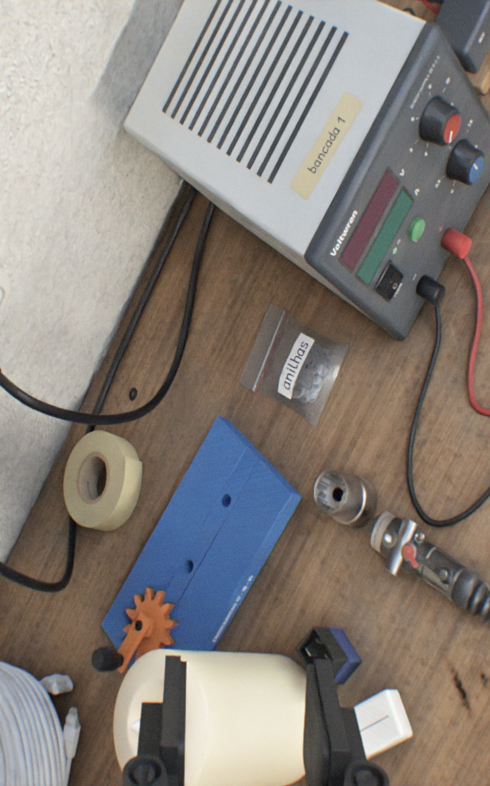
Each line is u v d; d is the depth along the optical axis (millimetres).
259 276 710
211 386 714
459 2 613
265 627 637
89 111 680
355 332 648
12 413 746
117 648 685
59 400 779
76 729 704
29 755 673
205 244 751
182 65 603
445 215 581
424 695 560
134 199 749
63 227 707
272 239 571
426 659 565
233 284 724
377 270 552
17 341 720
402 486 600
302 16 550
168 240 768
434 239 585
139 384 759
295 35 550
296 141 531
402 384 617
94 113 684
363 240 526
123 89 695
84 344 774
